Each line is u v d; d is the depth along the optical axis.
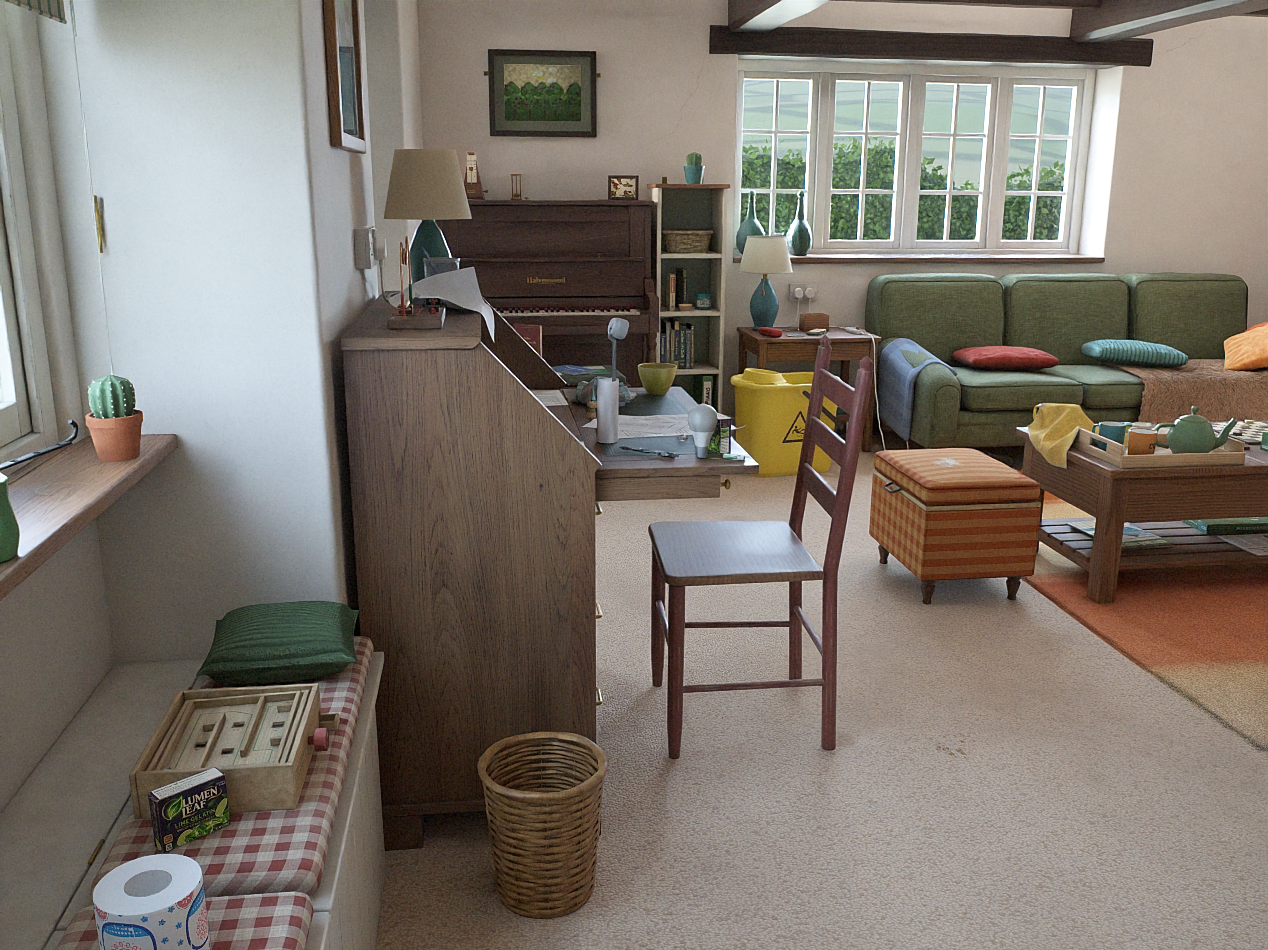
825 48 5.384
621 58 5.277
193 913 1.088
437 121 5.235
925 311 5.523
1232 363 5.186
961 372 5.205
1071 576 3.705
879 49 5.422
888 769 2.477
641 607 3.431
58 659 1.675
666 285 5.453
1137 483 3.374
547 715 2.143
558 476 2.023
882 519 3.725
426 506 2.003
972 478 3.390
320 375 1.850
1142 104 5.689
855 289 5.730
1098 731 2.653
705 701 2.804
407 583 2.035
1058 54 5.552
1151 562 3.487
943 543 3.384
